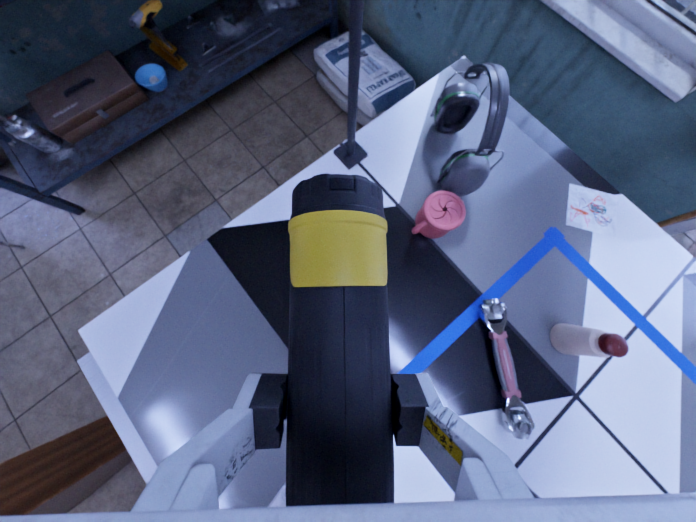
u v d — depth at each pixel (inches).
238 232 22.19
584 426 19.34
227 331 20.27
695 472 18.82
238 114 63.02
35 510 23.11
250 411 3.14
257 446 3.36
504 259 22.23
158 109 52.74
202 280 21.15
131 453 18.29
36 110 47.21
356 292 3.30
